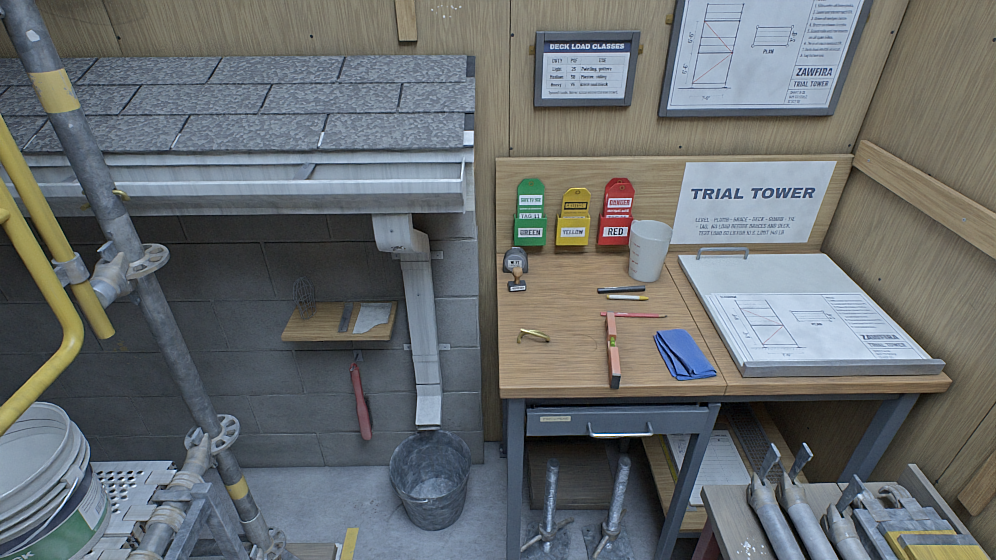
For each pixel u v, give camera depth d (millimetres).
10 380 1791
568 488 1905
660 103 1393
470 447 2021
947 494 1191
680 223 1576
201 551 1555
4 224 752
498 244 1607
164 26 1288
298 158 1118
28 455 1062
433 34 1307
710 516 1249
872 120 1411
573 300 1422
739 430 1837
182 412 1890
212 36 1302
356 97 1206
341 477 2035
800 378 1175
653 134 1456
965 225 1118
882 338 1251
